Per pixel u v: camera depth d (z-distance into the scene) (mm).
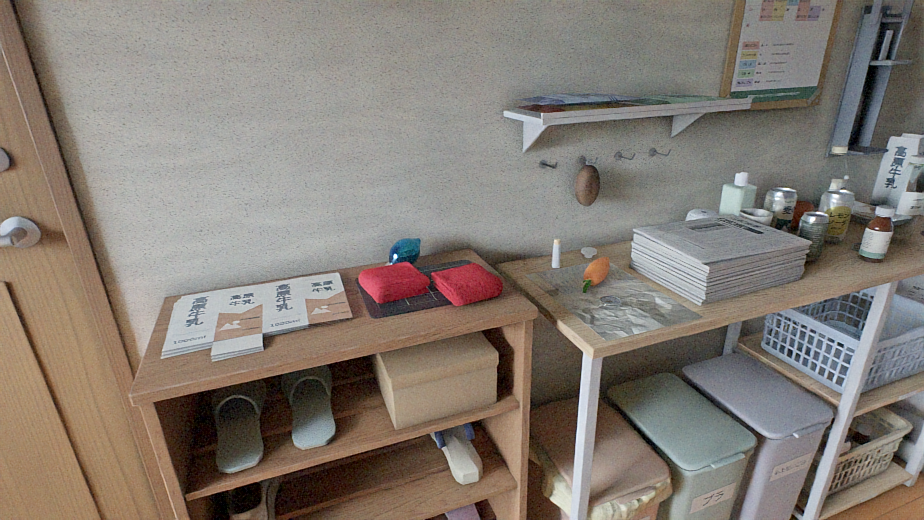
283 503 990
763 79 1259
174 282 940
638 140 1201
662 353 1499
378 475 1050
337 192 990
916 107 1519
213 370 717
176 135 859
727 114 1269
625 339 860
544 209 1174
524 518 1056
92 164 831
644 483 1057
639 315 935
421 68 964
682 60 1166
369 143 979
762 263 990
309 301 891
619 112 962
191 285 953
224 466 802
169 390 686
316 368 986
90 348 940
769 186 1413
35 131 779
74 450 995
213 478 794
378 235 1051
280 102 898
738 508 1319
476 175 1083
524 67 1037
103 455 1019
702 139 1269
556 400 1409
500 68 1019
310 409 925
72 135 808
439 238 1104
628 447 1151
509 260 1189
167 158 866
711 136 1276
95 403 978
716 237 1045
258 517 874
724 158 1317
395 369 863
